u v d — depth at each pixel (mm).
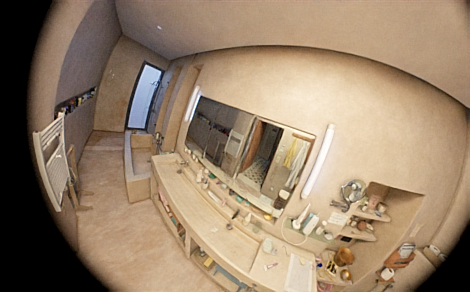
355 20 326
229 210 714
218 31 797
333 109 614
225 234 499
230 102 966
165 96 1856
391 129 422
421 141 285
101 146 708
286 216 571
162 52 1660
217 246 367
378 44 358
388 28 245
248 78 939
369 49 427
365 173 447
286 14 480
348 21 354
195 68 1644
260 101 840
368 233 403
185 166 1022
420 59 214
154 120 1904
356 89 569
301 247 449
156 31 867
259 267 283
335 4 306
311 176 548
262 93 847
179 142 1234
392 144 401
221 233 493
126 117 1560
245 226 597
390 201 437
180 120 1672
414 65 271
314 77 704
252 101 870
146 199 727
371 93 519
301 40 647
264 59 915
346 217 413
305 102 698
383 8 187
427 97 287
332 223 438
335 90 629
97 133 779
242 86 947
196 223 474
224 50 1211
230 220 637
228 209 721
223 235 482
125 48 1065
